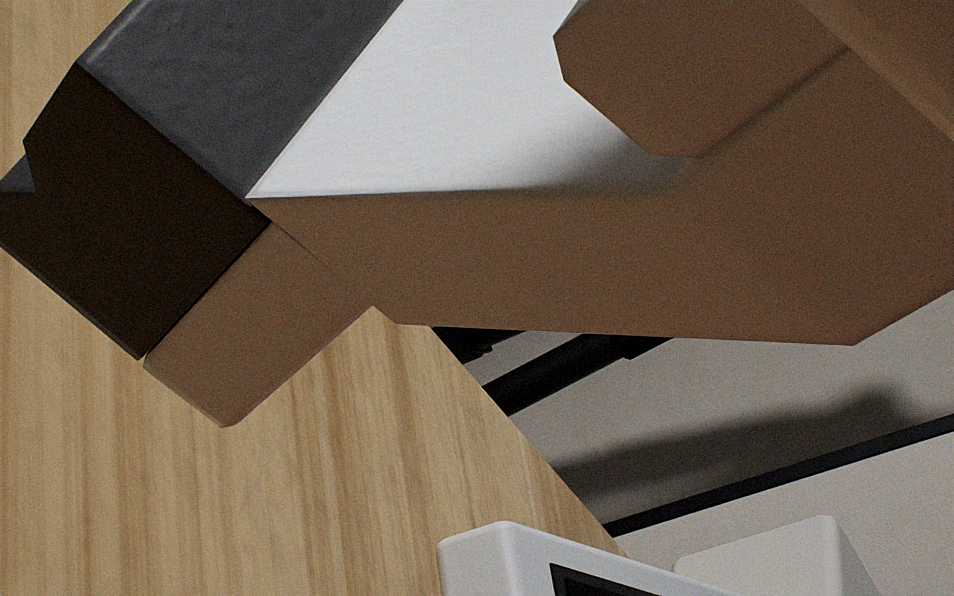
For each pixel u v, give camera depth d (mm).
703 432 1498
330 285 68
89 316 79
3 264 240
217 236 70
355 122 68
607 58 52
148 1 69
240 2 71
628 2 51
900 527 952
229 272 71
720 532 990
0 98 255
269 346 73
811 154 52
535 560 333
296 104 71
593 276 60
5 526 219
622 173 57
